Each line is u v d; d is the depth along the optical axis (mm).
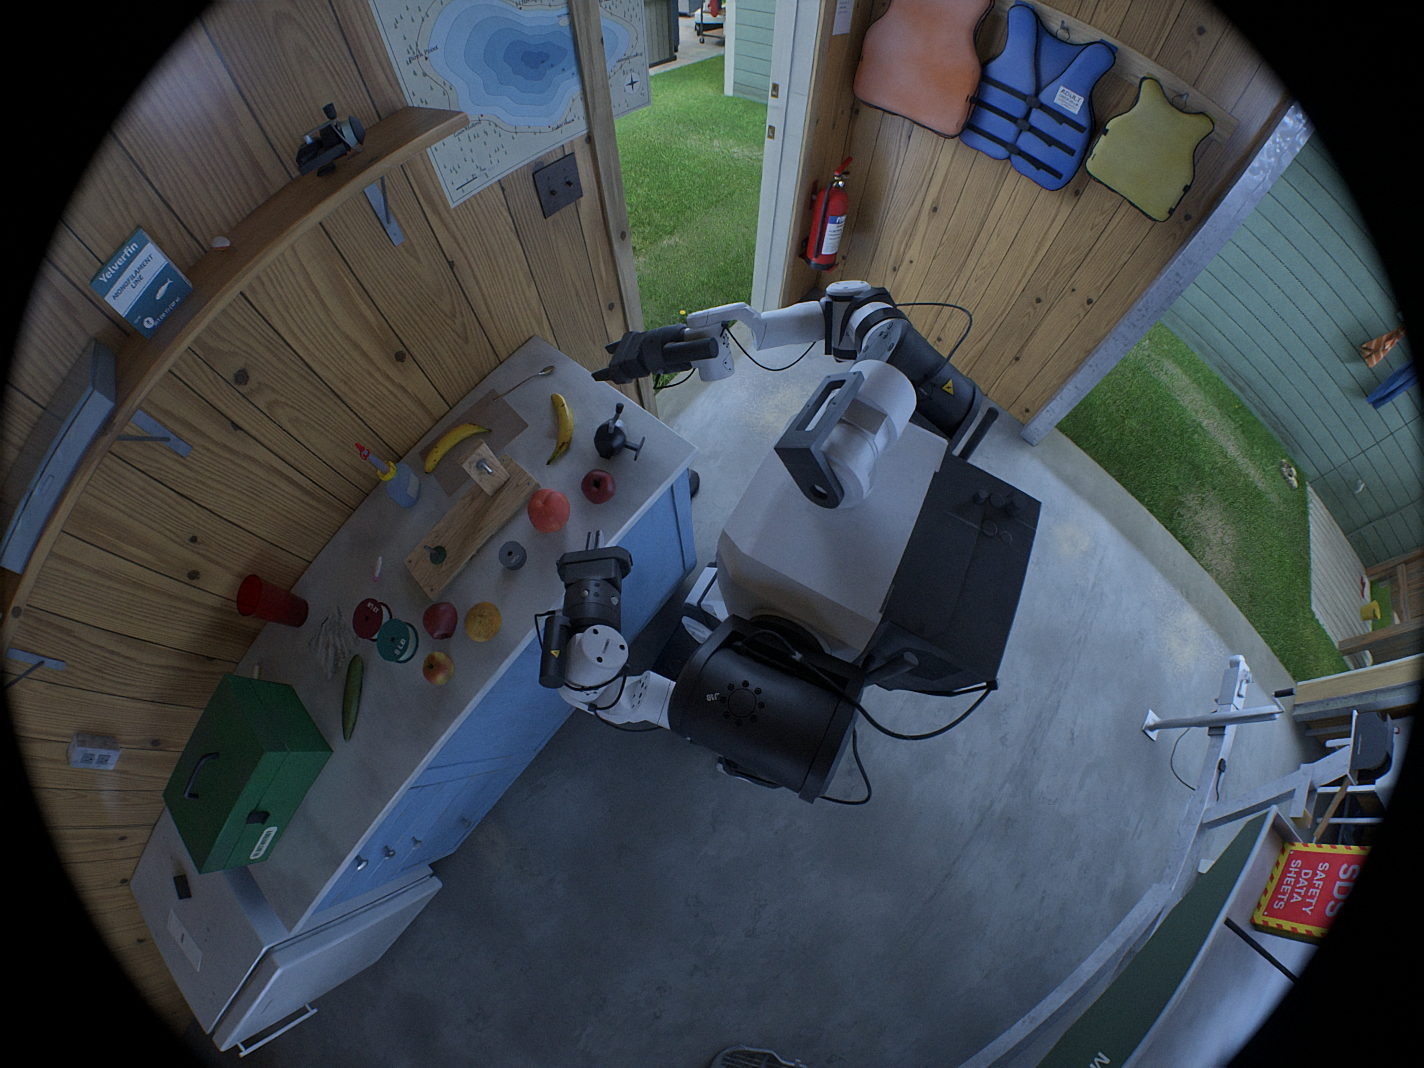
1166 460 2008
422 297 741
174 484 475
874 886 1343
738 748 350
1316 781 607
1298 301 1449
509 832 1403
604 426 880
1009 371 1891
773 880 1363
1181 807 1335
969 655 358
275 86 290
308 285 533
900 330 474
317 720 719
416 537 865
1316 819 1140
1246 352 2018
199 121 237
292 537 767
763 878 1366
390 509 888
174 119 206
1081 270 1293
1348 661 1473
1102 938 1165
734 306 721
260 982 499
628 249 1105
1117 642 1639
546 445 940
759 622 421
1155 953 616
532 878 1345
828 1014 1160
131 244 218
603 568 690
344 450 786
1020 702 1567
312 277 530
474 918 1271
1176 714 1499
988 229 1456
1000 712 1557
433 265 716
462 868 1340
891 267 1930
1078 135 902
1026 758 1486
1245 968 421
